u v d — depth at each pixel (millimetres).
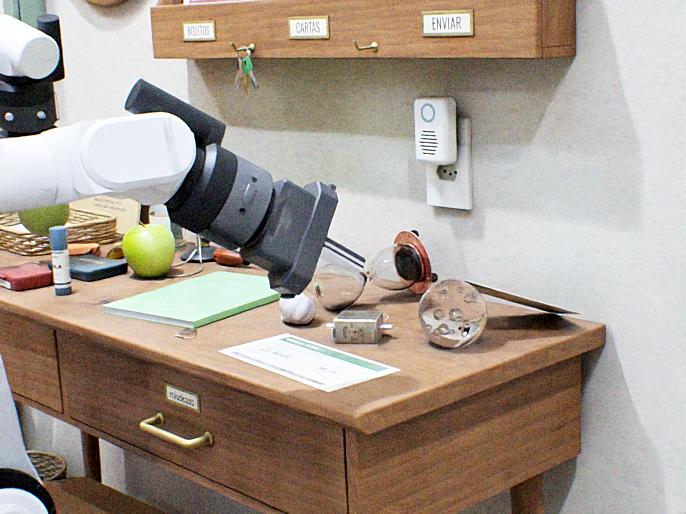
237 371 1270
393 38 1466
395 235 1639
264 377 1245
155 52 1862
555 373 1374
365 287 1627
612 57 1324
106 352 1498
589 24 1339
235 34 1702
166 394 1405
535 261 1460
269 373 1258
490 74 1461
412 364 1267
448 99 1479
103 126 1022
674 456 1357
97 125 1022
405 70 1568
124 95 2096
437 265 1588
